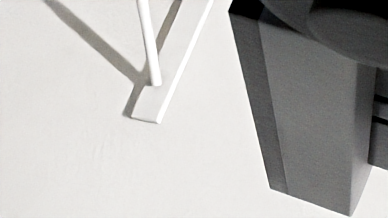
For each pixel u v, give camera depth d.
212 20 0.531
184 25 0.533
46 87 0.572
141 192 0.502
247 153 0.481
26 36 0.601
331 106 0.056
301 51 0.051
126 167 0.515
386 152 0.073
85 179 0.525
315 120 0.060
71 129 0.547
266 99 0.060
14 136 0.567
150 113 0.517
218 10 0.532
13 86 0.586
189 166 0.495
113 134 0.530
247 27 0.050
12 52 0.600
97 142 0.533
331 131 0.061
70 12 0.591
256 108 0.062
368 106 0.063
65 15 0.592
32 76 0.582
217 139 0.494
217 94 0.507
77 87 0.559
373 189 0.438
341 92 0.054
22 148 0.559
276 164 0.073
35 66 0.585
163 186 0.497
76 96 0.556
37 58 0.587
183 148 0.502
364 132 0.066
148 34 0.508
